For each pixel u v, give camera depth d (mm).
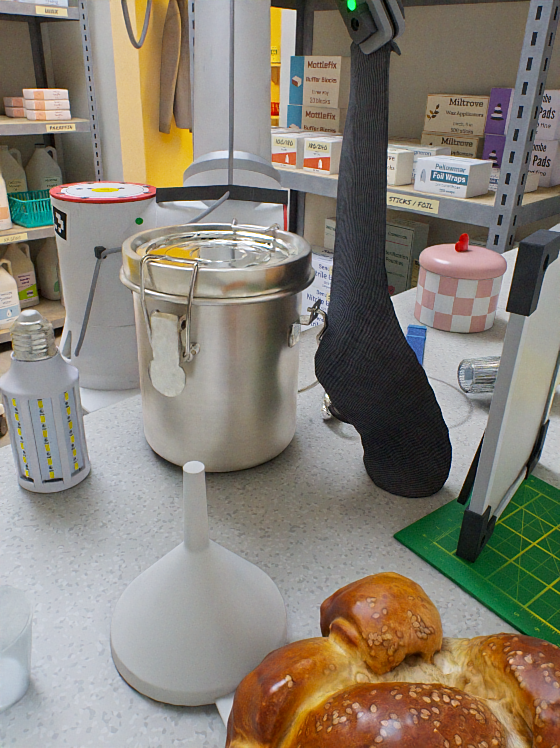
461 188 1217
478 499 349
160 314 378
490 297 691
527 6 1419
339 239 423
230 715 242
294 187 1491
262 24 705
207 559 292
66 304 699
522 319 299
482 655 240
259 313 390
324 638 267
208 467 433
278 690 230
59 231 655
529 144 1101
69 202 628
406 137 1685
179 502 413
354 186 387
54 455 408
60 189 669
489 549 377
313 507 412
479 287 678
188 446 428
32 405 388
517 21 1443
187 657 280
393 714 205
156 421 435
